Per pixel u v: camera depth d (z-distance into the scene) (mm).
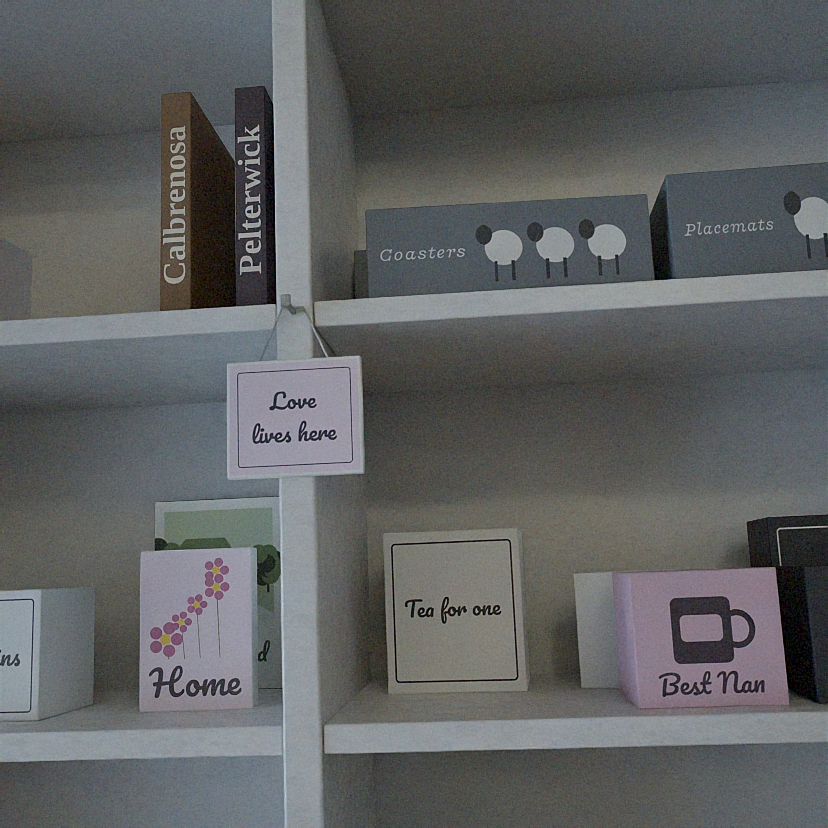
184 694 828
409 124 1120
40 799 1029
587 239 794
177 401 1070
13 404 1050
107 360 861
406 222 805
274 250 856
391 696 870
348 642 870
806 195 782
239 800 1011
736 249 781
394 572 903
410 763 1002
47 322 793
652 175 1084
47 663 817
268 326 776
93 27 930
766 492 1016
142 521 1070
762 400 1032
